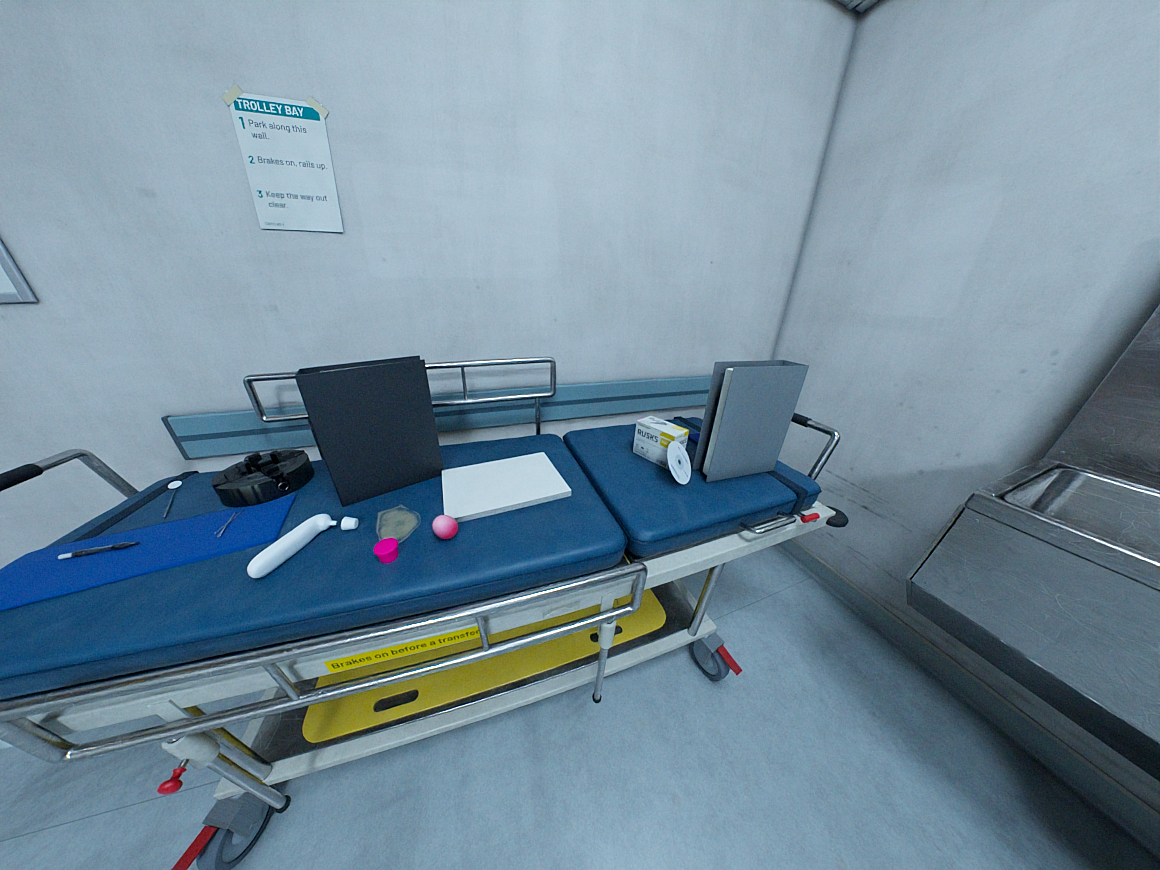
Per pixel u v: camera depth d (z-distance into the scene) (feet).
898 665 3.217
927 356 2.998
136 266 2.143
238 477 2.088
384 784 2.323
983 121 2.380
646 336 3.950
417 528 1.952
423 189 2.589
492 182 2.735
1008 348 2.448
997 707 2.631
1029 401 2.364
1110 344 1.960
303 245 2.469
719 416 2.365
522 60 2.409
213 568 1.543
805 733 2.688
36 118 1.675
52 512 2.566
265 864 1.866
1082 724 1.677
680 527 2.059
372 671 2.622
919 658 3.230
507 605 1.495
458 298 3.070
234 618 1.307
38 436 2.319
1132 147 1.768
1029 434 2.381
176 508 1.987
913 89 2.765
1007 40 2.174
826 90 3.311
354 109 2.213
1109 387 1.878
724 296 4.074
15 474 1.610
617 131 2.866
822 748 2.574
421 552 1.762
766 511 2.317
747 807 2.242
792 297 4.383
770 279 4.202
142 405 2.508
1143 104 1.706
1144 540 1.757
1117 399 1.852
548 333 3.529
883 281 3.285
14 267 1.883
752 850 2.025
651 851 2.036
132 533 1.726
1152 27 1.629
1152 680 1.188
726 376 2.246
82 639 1.144
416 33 2.136
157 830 1.940
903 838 2.030
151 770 2.230
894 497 3.409
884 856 1.956
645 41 2.607
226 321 2.492
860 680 3.096
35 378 2.173
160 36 1.725
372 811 2.169
